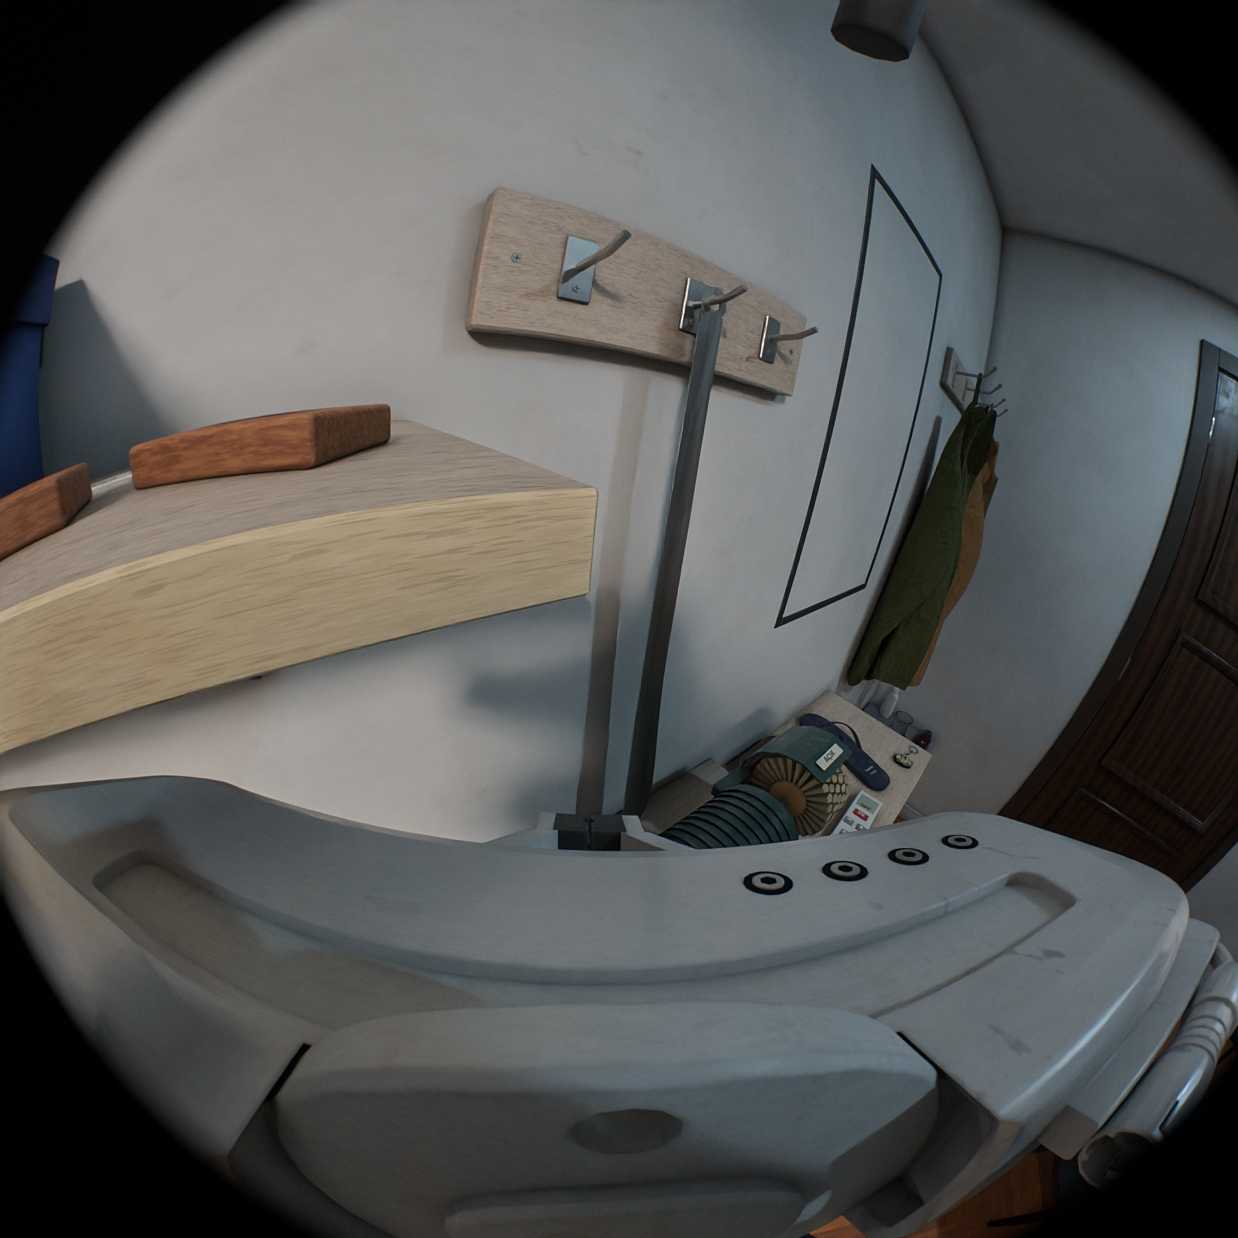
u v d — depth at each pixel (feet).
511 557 0.199
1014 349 2.996
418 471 0.214
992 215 2.100
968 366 2.811
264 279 0.320
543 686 1.189
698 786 2.071
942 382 2.378
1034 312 2.648
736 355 1.016
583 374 0.837
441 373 0.637
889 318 1.574
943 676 4.583
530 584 0.214
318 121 0.185
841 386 1.530
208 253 0.214
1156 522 2.299
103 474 0.231
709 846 1.143
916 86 0.789
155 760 0.420
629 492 1.088
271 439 0.185
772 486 1.517
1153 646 2.503
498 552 0.193
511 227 0.513
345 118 0.214
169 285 0.189
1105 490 2.696
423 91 0.257
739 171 0.744
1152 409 2.011
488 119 0.371
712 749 2.245
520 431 0.809
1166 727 2.368
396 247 0.448
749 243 0.908
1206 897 1.439
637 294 0.748
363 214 0.370
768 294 0.974
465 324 0.605
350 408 0.243
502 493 0.184
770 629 2.043
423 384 0.625
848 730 2.929
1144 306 1.617
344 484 0.176
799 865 0.213
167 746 0.444
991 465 3.180
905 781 2.484
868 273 1.314
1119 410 2.321
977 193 1.723
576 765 1.469
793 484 1.611
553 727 1.295
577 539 0.222
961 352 2.538
